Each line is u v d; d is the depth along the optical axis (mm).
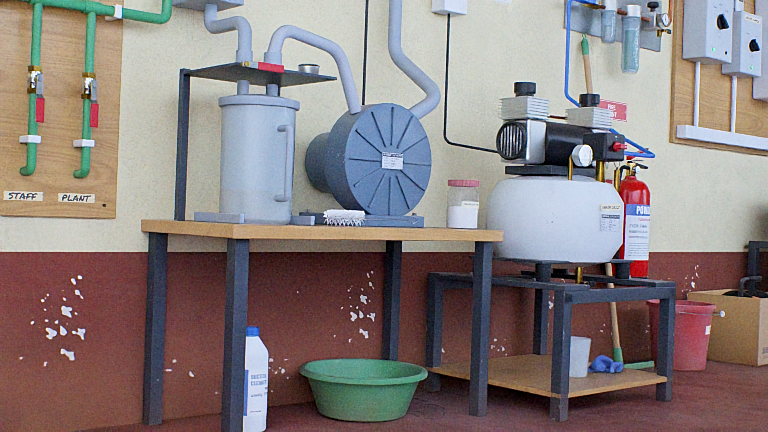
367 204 2423
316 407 2603
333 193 2454
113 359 2289
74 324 2223
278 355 2607
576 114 2975
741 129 4182
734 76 4096
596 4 3356
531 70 3273
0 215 2105
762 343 3652
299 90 2633
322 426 2376
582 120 2957
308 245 2665
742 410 2758
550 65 3339
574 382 2705
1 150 2091
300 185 2642
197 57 2421
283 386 2620
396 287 2832
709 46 3785
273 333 2594
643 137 3722
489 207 2861
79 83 2205
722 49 3851
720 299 3738
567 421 2534
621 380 2764
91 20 2165
